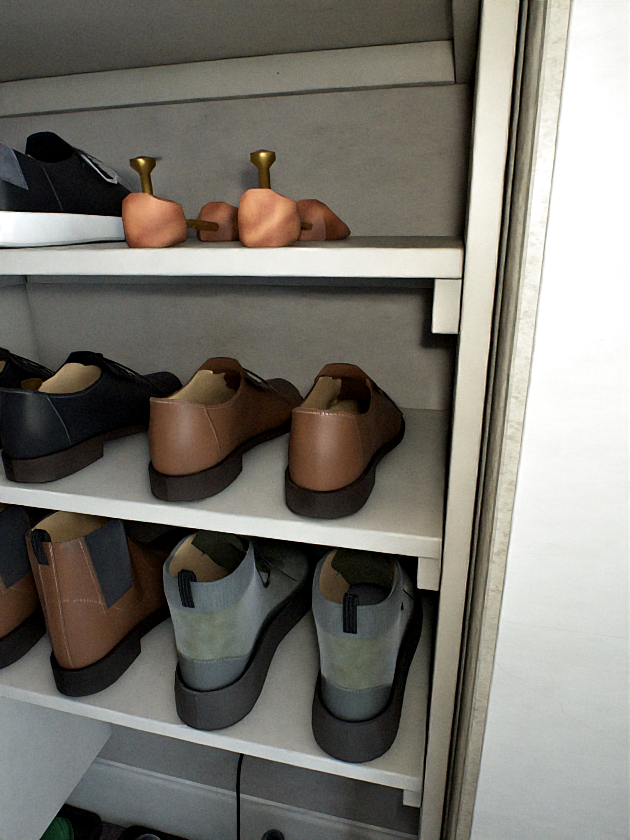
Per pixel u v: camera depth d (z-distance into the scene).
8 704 0.791
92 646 0.576
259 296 0.696
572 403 0.298
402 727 0.548
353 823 0.987
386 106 0.589
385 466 0.529
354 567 0.565
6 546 0.607
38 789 0.864
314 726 0.533
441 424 0.636
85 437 0.534
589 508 0.316
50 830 1.093
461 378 0.350
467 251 0.324
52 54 0.564
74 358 0.580
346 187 0.627
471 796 0.421
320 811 1.002
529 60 0.282
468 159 0.587
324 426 0.413
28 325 0.783
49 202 0.457
